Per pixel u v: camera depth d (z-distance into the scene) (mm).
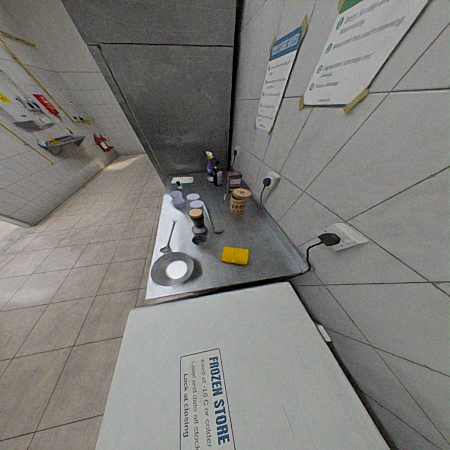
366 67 248
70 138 2529
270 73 501
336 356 485
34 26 2225
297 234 555
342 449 264
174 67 697
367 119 267
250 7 542
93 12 535
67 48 2457
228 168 1466
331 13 287
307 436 275
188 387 324
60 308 1087
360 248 330
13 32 2087
